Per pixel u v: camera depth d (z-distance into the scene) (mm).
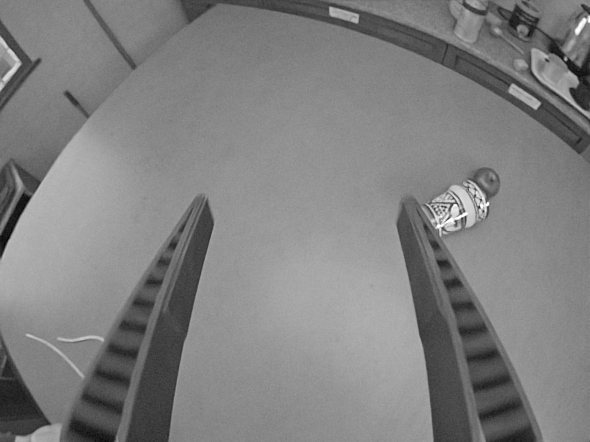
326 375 418
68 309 489
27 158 966
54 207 587
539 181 487
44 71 821
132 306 76
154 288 87
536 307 407
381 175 523
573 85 543
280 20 731
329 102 593
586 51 451
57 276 519
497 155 517
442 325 73
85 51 959
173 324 82
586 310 381
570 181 479
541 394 347
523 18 542
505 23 654
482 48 599
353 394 403
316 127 572
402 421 377
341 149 549
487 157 517
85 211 567
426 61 623
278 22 727
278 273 480
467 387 55
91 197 578
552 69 512
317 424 391
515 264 440
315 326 446
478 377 58
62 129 1089
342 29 690
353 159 539
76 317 482
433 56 722
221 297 475
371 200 508
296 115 588
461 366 60
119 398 55
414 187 509
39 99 878
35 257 544
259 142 572
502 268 441
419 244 92
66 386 429
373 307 447
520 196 481
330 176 531
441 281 80
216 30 748
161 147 598
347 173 530
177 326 83
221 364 436
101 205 566
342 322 444
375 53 642
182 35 765
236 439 389
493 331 65
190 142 593
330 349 431
